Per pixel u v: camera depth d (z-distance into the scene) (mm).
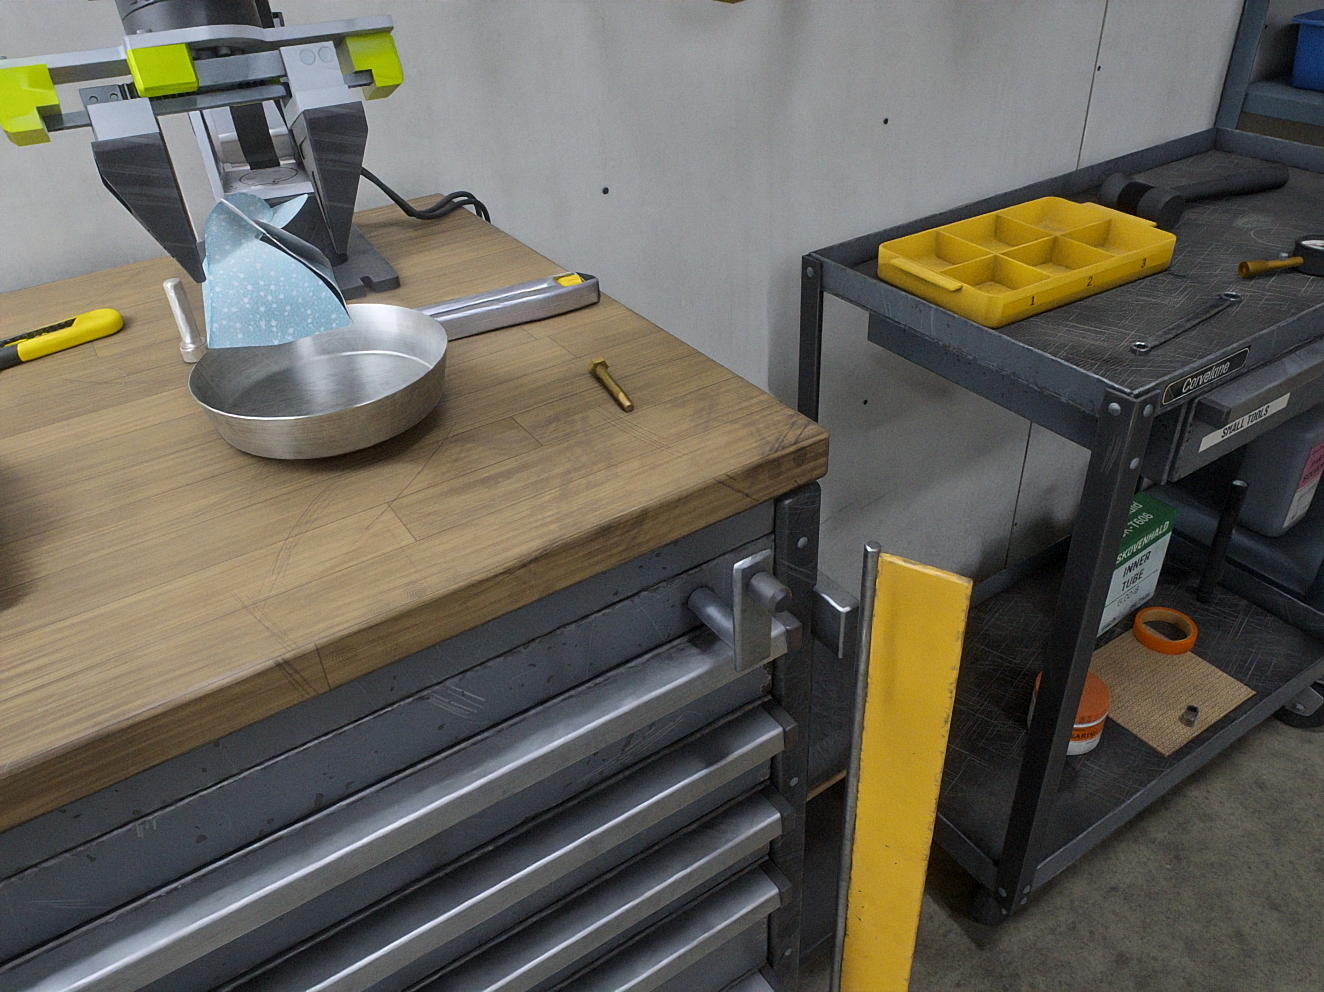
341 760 487
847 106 1212
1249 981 1345
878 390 1485
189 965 490
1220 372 943
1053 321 1074
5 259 812
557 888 627
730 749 627
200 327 725
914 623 583
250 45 429
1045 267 1185
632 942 705
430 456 561
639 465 541
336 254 783
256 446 535
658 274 1172
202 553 496
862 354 1429
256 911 463
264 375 620
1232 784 1608
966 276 1137
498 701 527
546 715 543
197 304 762
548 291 697
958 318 1020
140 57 397
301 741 468
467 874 562
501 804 562
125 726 406
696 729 632
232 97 435
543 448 561
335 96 437
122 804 431
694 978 777
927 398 1558
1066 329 1056
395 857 535
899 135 1279
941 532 1752
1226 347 1005
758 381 1341
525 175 1025
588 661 551
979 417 1657
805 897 1356
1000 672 1644
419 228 878
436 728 511
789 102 1163
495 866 566
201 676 423
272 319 438
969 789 1455
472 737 531
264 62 430
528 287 709
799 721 684
